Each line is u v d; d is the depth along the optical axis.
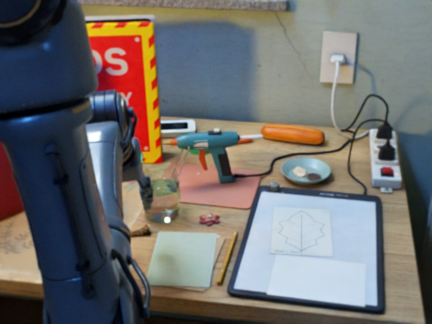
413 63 1.441
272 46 1.478
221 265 1.060
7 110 0.504
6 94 0.499
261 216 1.173
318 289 0.990
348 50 1.442
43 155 0.525
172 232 1.141
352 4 1.401
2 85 0.497
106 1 1.462
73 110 0.525
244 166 1.361
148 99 1.304
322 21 1.430
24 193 0.545
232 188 1.274
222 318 1.057
